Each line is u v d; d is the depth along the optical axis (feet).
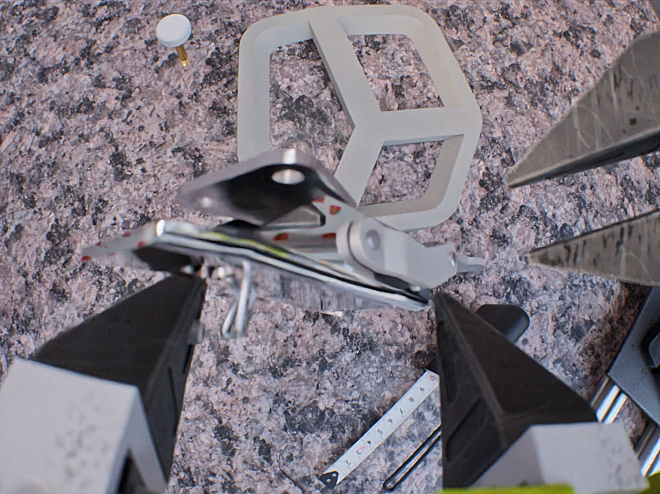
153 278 0.974
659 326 0.953
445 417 0.352
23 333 0.925
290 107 1.059
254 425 0.942
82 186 0.992
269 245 0.292
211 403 0.942
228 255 0.273
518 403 0.280
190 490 0.904
